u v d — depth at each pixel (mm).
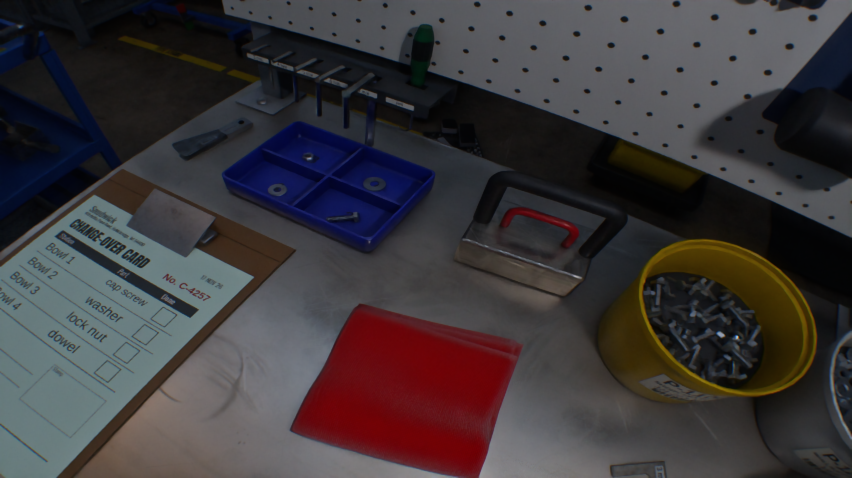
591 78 338
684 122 329
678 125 334
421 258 440
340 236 431
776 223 1711
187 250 415
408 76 419
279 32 457
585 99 356
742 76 277
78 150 944
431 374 362
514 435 341
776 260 1584
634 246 472
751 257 358
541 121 1982
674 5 261
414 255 442
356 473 313
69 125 1021
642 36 290
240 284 401
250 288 401
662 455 334
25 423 300
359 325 386
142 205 433
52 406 312
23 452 286
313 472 311
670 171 1527
